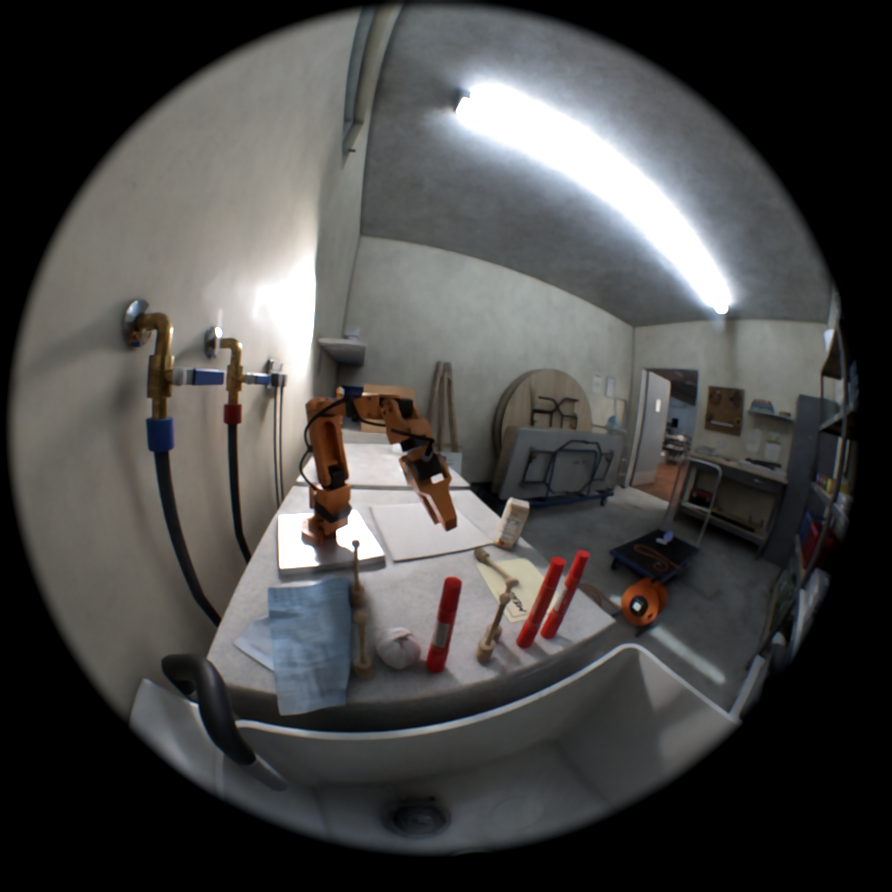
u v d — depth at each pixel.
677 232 1.068
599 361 3.329
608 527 2.252
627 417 3.705
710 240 0.883
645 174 0.716
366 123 0.730
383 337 2.500
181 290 0.193
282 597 0.255
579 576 0.239
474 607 0.322
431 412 2.570
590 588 1.355
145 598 0.118
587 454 2.598
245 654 0.166
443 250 2.497
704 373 2.275
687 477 2.163
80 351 0.060
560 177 1.100
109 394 0.108
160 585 0.154
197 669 0.077
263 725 0.086
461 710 0.199
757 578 0.723
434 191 1.525
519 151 0.960
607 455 2.718
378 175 1.330
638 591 0.970
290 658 0.184
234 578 0.366
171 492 0.170
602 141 0.631
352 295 2.342
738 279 1.013
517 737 0.177
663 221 1.004
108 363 0.101
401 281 2.446
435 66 0.353
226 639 0.173
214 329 0.297
